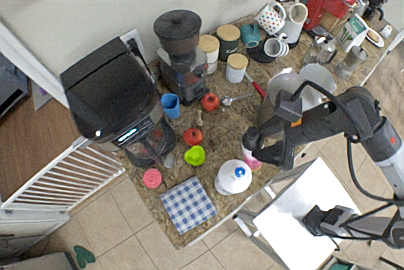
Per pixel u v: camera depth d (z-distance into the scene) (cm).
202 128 70.3
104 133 32.9
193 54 56.1
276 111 27.0
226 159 65.8
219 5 65.9
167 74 64.7
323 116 24.8
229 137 68.8
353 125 20.8
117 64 38.5
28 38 32.2
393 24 105.8
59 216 125.2
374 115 18.1
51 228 127.3
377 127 19.4
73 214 140.4
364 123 18.7
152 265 126.4
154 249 131.5
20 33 29.7
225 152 66.7
